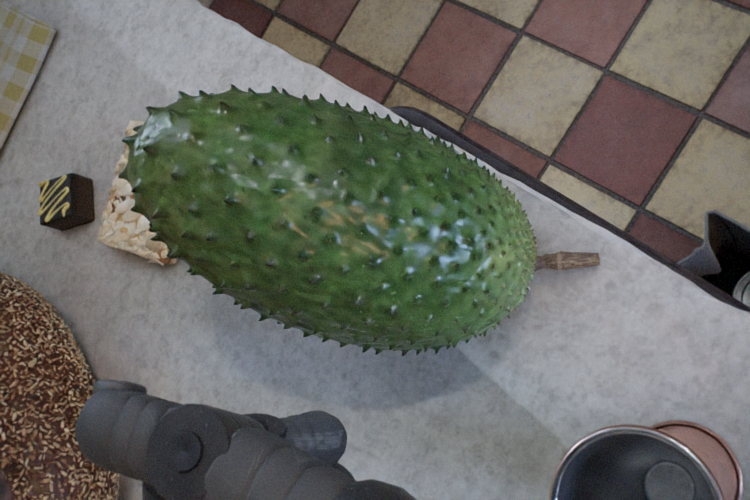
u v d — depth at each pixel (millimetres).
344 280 296
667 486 282
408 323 308
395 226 294
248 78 461
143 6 512
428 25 1322
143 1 513
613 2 1183
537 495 346
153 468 114
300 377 410
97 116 513
